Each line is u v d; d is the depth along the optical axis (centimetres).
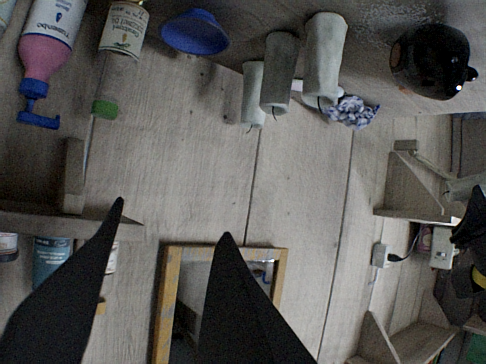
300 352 10.1
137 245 47.9
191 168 53.2
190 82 51.9
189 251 49.8
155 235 49.8
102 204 44.2
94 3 36.7
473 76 32.4
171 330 48.4
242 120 51.2
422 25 28.7
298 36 40.7
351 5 31.3
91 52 41.2
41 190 38.6
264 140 63.2
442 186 136.2
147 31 44.3
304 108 70.4
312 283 76.5
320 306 79.7
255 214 62.9
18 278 36.9
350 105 59.8
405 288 118.4
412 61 29.5
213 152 55.8
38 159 38.1
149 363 49.9
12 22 33.6
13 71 34.8
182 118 51.5
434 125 130.1
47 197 39.2
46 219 28.9
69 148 36.8
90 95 41.9
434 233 103.7
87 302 7.6
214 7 36.4
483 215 47.9
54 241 32.9
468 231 49.9
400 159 94.3
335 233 81.2
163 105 49.2
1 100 34.3
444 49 25.8
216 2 35.2
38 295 6.9
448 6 26.3
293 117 68.2
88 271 8.5
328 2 31.7
